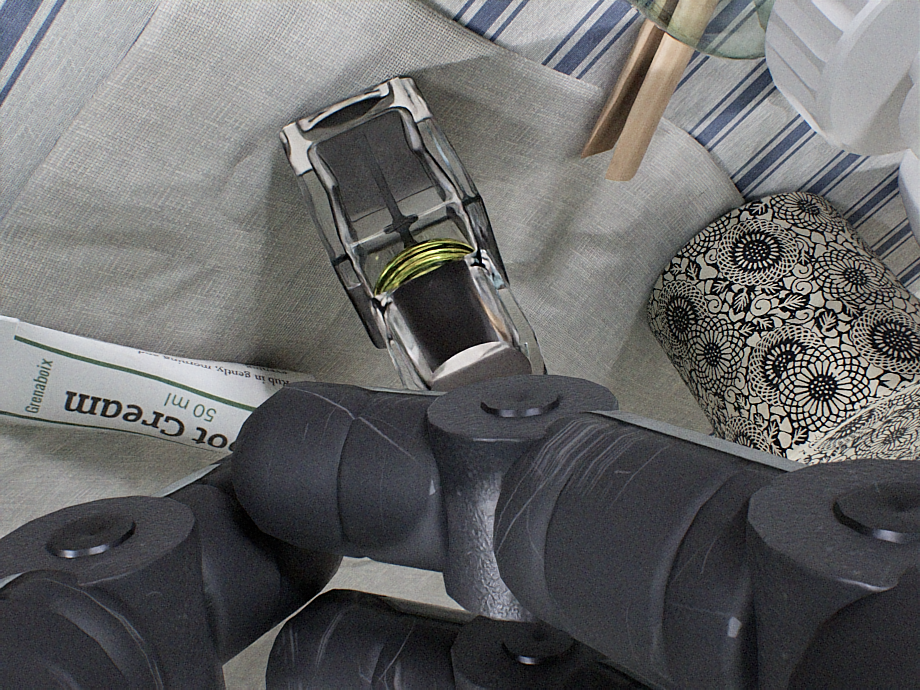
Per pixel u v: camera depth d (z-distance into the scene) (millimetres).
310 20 232
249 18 226
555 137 285
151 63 225
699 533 65
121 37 221
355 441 88
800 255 319
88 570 86
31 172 239
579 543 71
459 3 243
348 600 104
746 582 62
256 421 95
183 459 339
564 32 260
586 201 310
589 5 256
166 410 291
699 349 330
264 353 313
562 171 296
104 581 85
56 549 90
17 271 257
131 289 275
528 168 291
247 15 225
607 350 373
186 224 261
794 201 335
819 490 64
